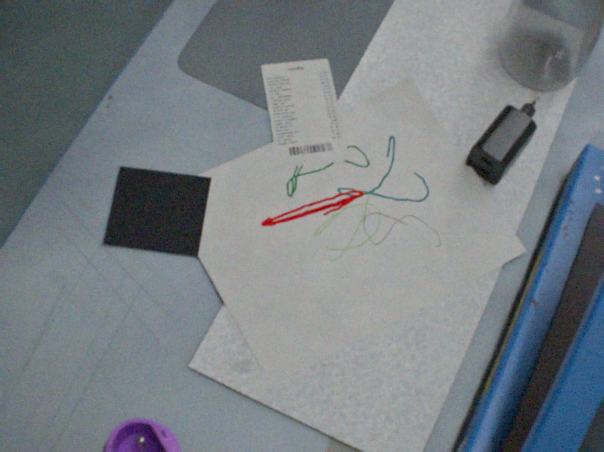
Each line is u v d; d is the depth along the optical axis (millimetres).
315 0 1023
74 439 799
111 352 836
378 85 976
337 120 952
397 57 994
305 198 912
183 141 935
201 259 879
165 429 669
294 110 958
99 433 803
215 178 918
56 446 795
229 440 810
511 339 812
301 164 927
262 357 841
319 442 814
